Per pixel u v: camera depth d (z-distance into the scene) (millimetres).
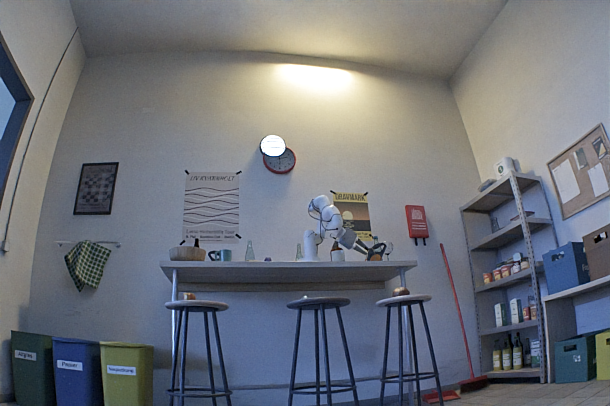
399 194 3036
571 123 1993
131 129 2829
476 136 3289
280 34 3091
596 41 1507
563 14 1743
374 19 2879
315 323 1929
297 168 2948
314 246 2471
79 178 2600
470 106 3328
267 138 2906
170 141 2848
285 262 2165
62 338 1891
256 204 2793
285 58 3339
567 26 1750
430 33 2984
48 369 1901
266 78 3211
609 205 1704
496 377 2409
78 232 2490
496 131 2959
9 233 1984
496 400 1807
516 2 2247
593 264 1557
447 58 3309
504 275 2522
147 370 2050
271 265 2146
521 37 2337
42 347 1868
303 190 2894
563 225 2189
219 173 2823
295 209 2832
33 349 1834
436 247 2939
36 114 2212
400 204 3006
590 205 1879
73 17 2430
